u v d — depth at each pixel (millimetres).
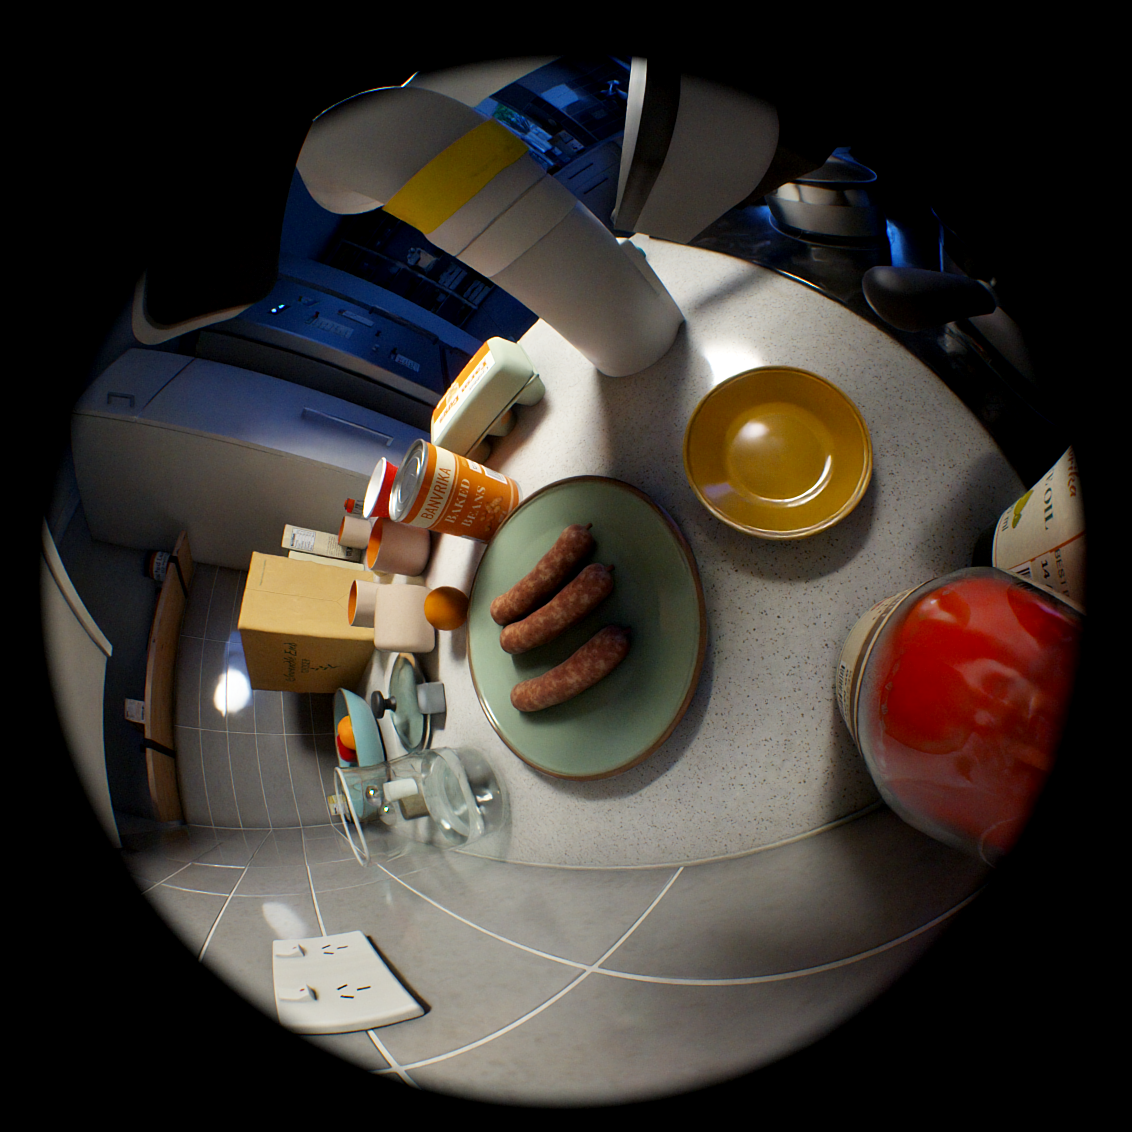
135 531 341
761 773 134
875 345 98
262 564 446
